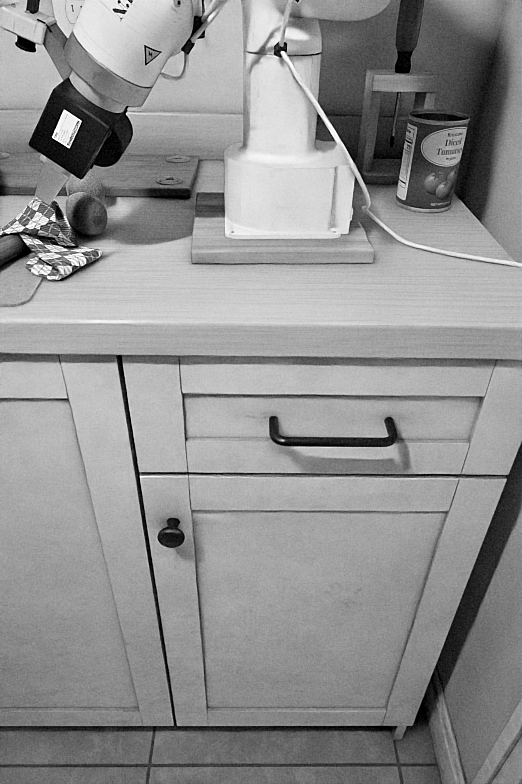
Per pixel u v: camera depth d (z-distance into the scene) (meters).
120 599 0.779
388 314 0.532
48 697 0.951
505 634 0.811
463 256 0.636
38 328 0.516
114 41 0.462
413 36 0.771
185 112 0.909
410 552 0.734
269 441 0.613
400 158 0.944
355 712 0.979
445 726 1.035
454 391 0.575
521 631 0.763
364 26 0.848
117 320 0.514
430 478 0.648
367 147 0.839
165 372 0.558
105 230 0.686
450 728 1.014
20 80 0.885
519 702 0.734
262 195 0.612
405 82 0.789
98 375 0.559
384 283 0.585
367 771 1.046
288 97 0.574
